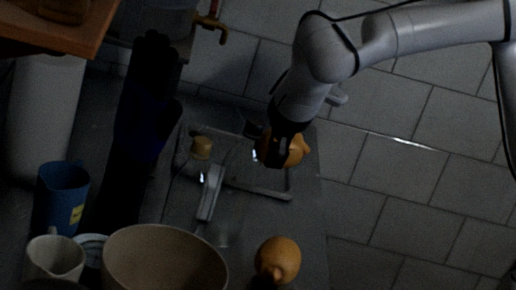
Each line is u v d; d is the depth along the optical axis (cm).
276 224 166.9
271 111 146.4
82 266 125.0
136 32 158.3
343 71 127.8
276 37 198.9
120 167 148.2
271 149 152.5
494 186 215.4
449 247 223.5
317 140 202.3
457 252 224.2
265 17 196.8
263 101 206.0
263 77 203.3
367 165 213.2
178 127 188.8
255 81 203.7
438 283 228.5
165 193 165.3
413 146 210.7
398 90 204.3
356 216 219.8
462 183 215.1
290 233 165.6
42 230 143.2
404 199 217.5
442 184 215.3
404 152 211.5
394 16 130.5
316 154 195.9
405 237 222.3
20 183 155.1
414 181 215.0
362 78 203.0
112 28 158.9
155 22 158.8
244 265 152.8
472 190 216.0
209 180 157.7
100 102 188.6
